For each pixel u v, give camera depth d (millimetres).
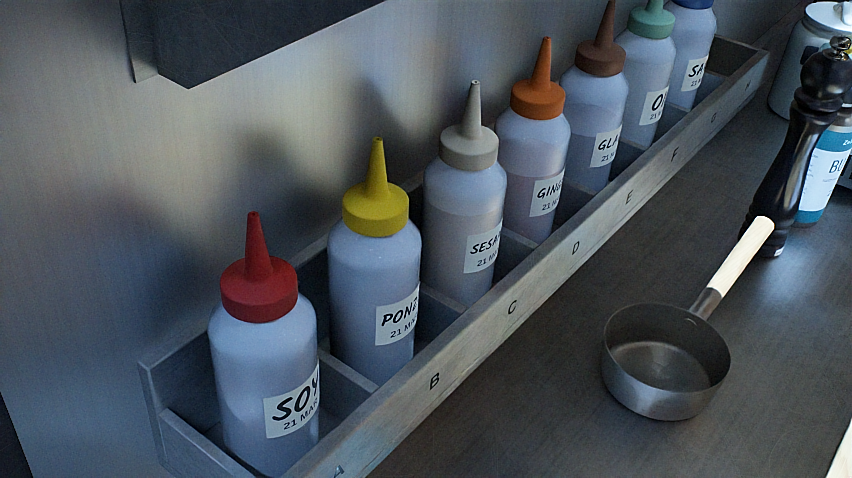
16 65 352
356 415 517
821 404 882
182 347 501
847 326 980
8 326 406
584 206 707
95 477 506
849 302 1013
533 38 721
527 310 673
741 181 1209
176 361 502
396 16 549
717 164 1241
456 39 621
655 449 822
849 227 1135
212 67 379
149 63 403
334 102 535
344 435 505
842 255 1086
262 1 336
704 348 899
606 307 980
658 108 809
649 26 760
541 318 958
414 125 625
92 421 482
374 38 540
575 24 777
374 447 542
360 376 543
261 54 353
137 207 439
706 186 1193
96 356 462
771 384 900
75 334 443
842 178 1181
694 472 804
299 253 574
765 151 1278
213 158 469
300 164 535
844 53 925
